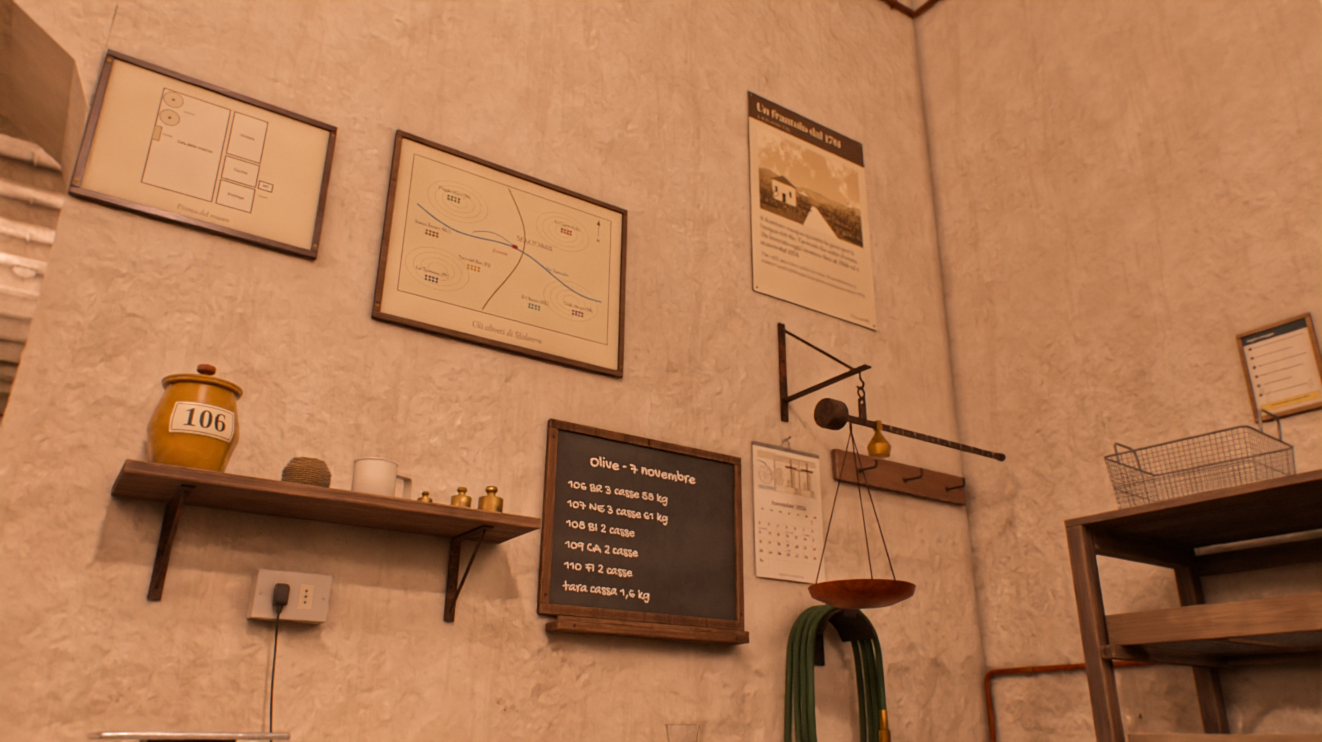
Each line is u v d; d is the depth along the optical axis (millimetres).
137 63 1893
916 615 2707
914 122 3465
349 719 1770
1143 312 2620
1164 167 2660
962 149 3319
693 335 2542
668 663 2196
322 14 2187
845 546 2629
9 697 1498
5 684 1500
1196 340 2479
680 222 2640
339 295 2006
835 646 2500
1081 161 2894
